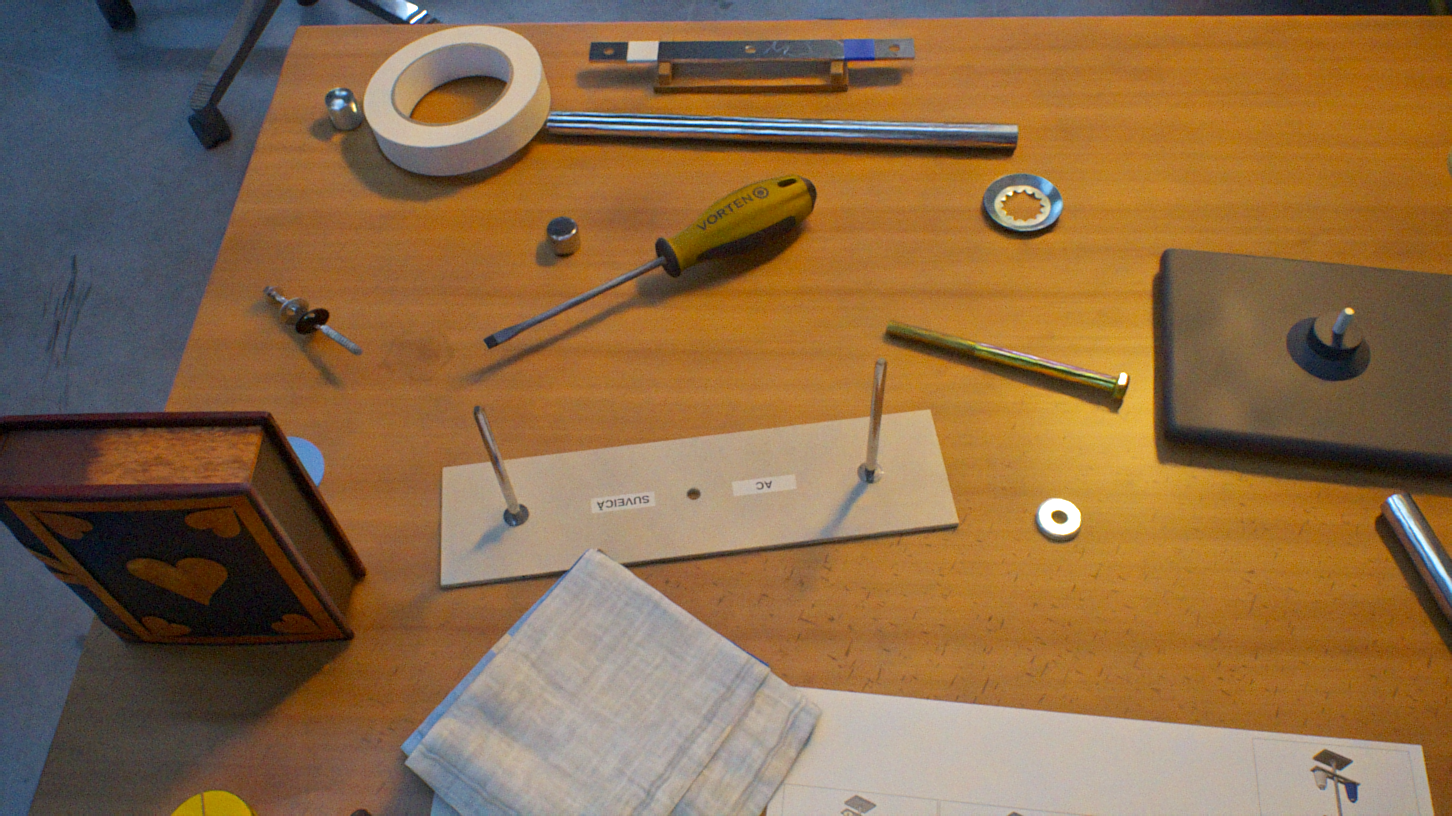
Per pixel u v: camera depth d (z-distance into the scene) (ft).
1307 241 2.467
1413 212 2.493
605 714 1.967
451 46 2.782
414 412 2.361
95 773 2.009
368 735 2.018
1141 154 2.618
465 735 1.933
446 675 2.067
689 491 2.224
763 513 2.185
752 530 2.167
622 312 2.465
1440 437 2.141
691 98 2.787
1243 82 2.718
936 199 2.582
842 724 1.982
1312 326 2.222
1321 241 2.465
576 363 2.403
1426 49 2.746
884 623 2.074
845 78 2.766
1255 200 2.532
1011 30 2.849
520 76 2.686
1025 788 1.912
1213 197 2.543
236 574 1.896
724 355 2.394
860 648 2.052
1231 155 2.603
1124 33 2.823
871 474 2.203
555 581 2.150
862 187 2.612
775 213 2.452
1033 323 2.394
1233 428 2.173
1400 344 2.250
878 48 2.749
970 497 2.195
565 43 2.910
